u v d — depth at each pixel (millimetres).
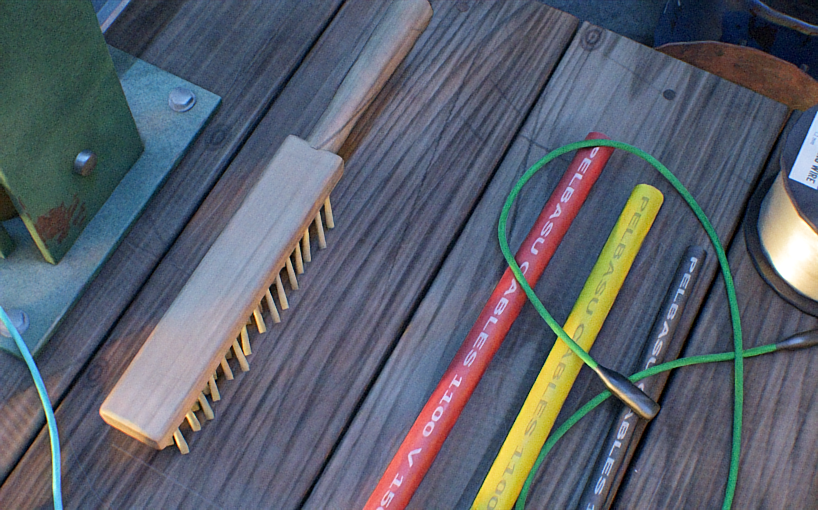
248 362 634
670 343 636
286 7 747
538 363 638
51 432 610
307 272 660
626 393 607
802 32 1339
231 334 574
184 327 572
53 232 629
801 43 1354
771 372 638
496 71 727
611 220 680
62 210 627
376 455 612
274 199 606
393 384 630
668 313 640
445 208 681
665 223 680
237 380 630
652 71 730
